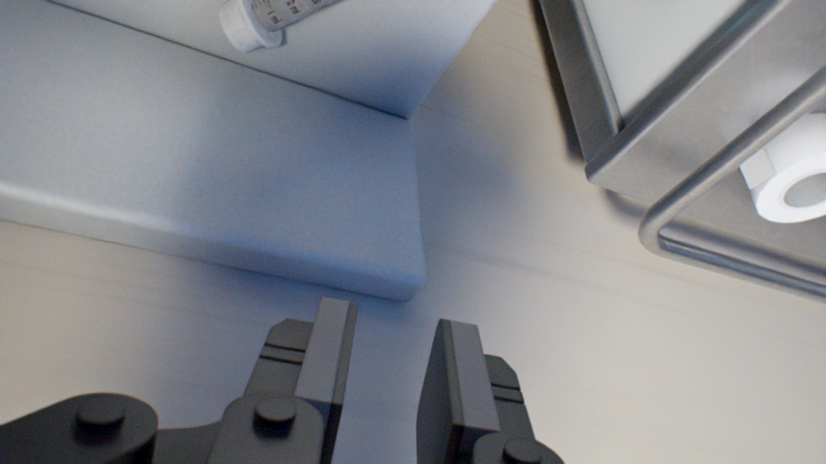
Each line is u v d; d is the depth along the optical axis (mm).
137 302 244
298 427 87
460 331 126
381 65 315
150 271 253
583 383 329
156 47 285
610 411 328
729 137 345
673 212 320
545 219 383
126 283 246
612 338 357
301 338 120
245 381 248
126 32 282
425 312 305
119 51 275
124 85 267
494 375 122
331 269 273
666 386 357
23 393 211
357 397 266
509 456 89
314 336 113
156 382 232
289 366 110
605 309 367
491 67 441
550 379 320
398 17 296
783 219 360
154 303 247
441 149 372
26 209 229
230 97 290
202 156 267
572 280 366
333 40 302
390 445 262
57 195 230
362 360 276
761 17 292
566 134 442
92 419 78
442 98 397
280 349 115
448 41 308
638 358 359
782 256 495
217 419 235
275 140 290
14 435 75
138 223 241
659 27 359
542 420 305
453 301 317
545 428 303
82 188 235
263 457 81
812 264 511
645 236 334
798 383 418
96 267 243
